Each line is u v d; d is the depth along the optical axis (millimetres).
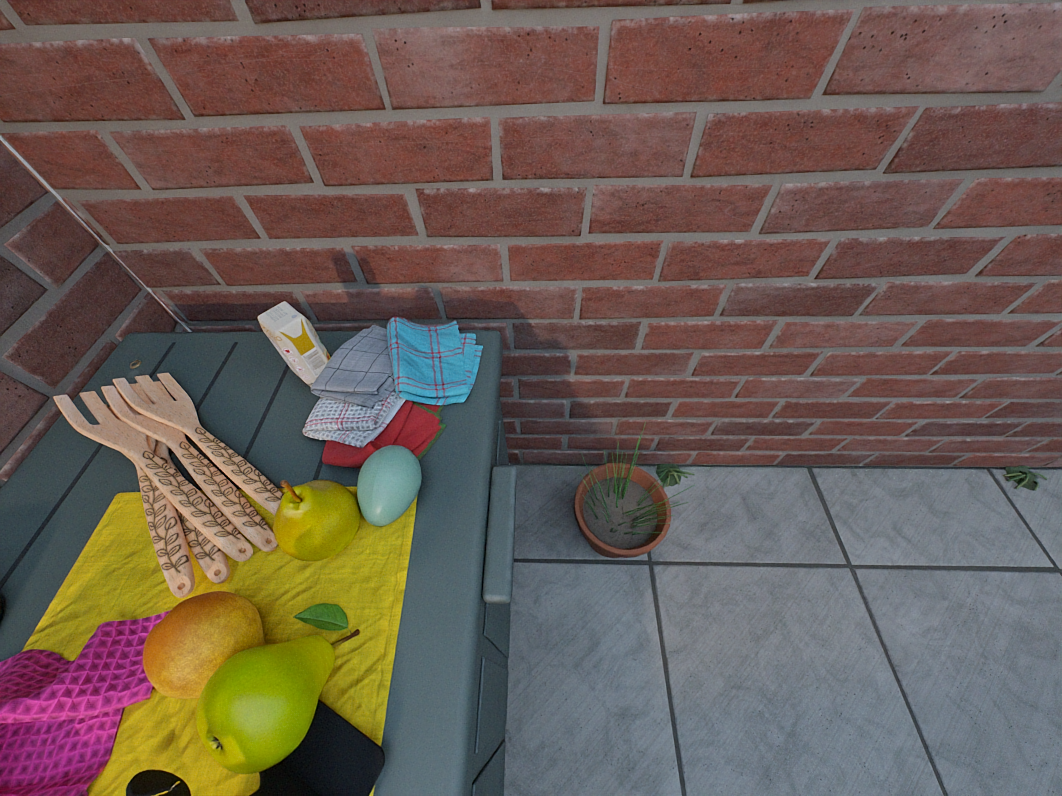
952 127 431
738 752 751
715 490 1047
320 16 373
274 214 534
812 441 971
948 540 955
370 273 604
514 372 786
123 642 340
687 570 937
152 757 305
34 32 390
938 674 808
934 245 545
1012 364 731
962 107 418
